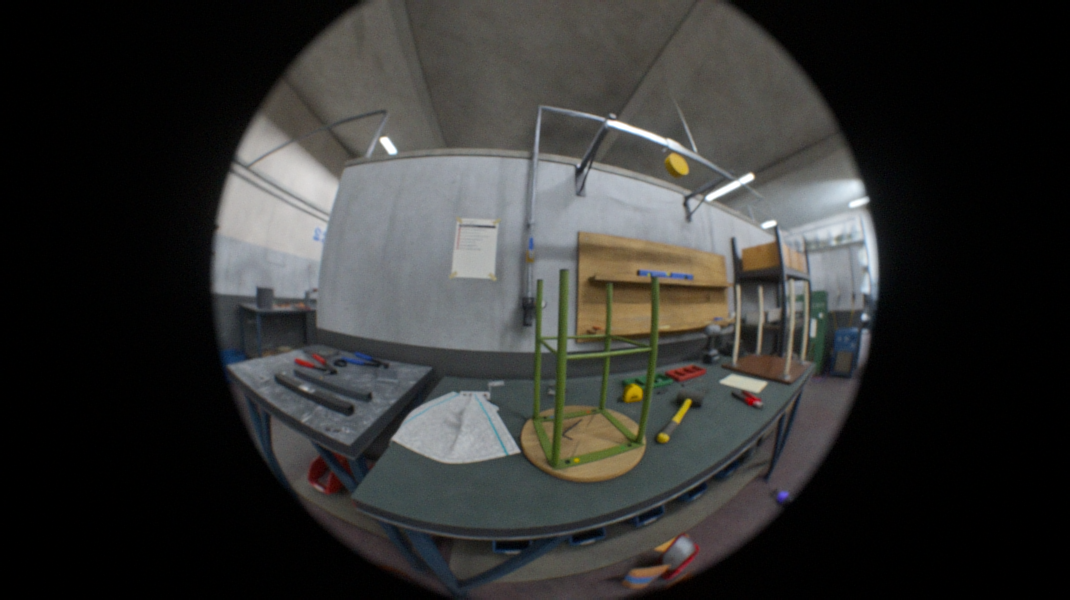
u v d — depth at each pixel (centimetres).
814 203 252.6
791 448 50.2
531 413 61.4
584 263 102.9
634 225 113.0
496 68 173.0
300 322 193.6
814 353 127.9
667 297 110.3
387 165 91.0
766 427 30.9
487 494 25.5
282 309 127.3
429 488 23.5
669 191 122.2
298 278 192.9
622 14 89.0
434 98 206.4
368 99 167.1
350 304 81.0
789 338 50.0
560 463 34.7
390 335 84.3
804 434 51.9
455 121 262.2
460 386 77.7
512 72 181.4
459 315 91.9
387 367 71.5
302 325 197.7
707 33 65.1
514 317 96.4
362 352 79.8
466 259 94.9
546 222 103.7
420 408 53.3
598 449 39.5
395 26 68.3
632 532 40.9
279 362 36.6
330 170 228.8
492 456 37.5
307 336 206.8
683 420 48.1
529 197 103.5
